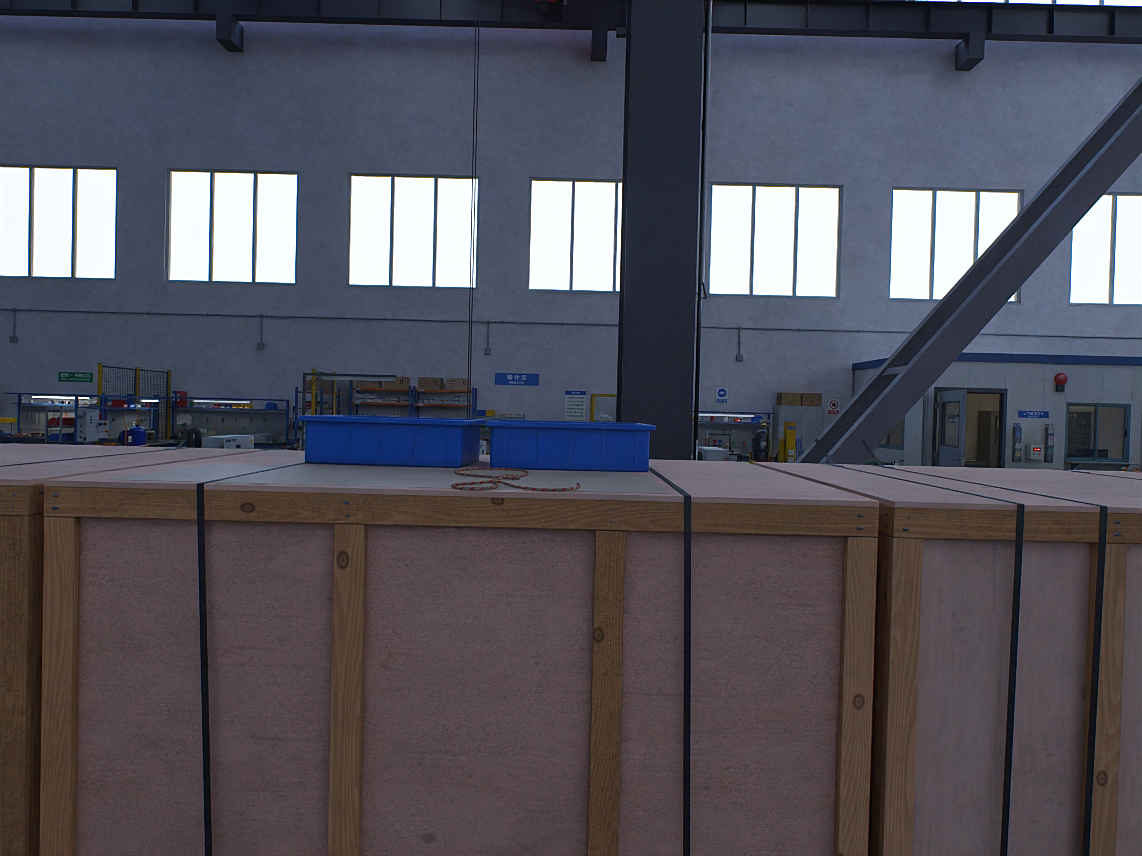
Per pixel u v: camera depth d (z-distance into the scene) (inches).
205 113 572.18
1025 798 57.52
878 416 135.26
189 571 57.23
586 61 571.62
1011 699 56.46
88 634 57.30
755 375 575.41
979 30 557.44
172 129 572.36
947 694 57.39
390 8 557.10
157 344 574.94
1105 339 575.03
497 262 574.01
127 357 575.09
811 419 559.25
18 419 573.26
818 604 57.28
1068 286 574.38
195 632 57.30
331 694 56.55
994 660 57.35
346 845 56.73
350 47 571.41
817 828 57.55
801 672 57.36
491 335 574.88
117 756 57.45
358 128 572.38
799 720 57.42
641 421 135.33
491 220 573.50
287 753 57.45
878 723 58.24
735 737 57.44
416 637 57.31
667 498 56.28
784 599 57.27
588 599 57.27
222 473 64.59
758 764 57.47
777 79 571.86
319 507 56.28
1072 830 57.55
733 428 574.55
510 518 56.30
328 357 575.12
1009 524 56.32
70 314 574.56
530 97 572.04
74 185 574.90
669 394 135.26
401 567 57.23
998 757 57.46
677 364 135.17
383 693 57.38
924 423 458.02
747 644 57.32
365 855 57.57
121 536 57.18
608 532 56.38
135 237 573.65
